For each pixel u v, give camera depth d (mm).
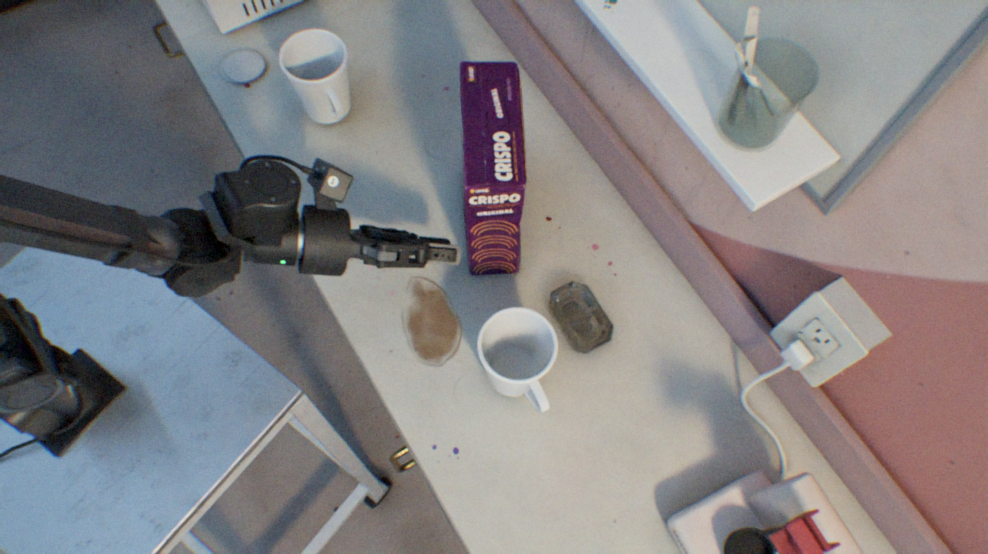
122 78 2076
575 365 885
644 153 916
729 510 779
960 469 687
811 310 710
